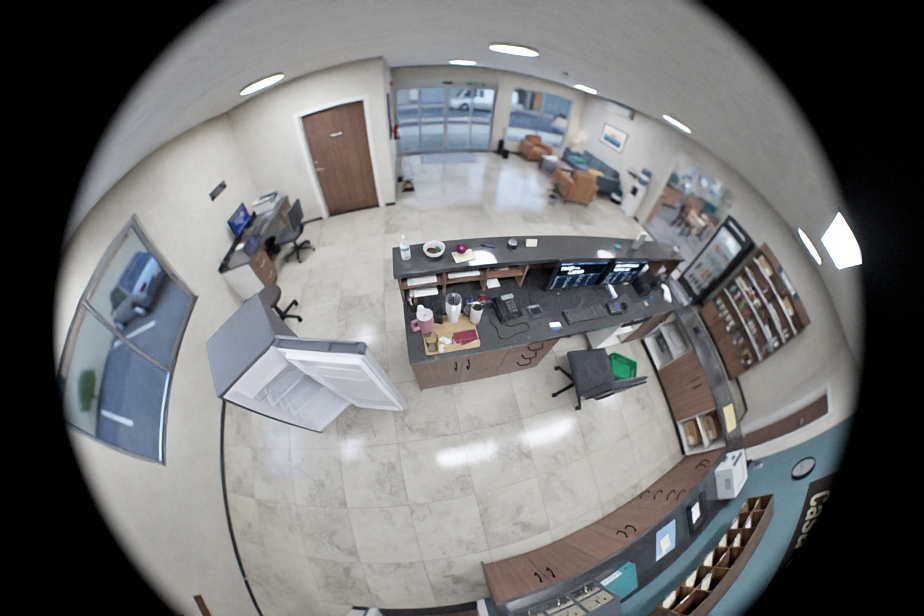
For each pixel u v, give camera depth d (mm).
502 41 967
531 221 3822
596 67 1012
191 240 1385
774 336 1386
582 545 1144
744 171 986
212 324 1844
